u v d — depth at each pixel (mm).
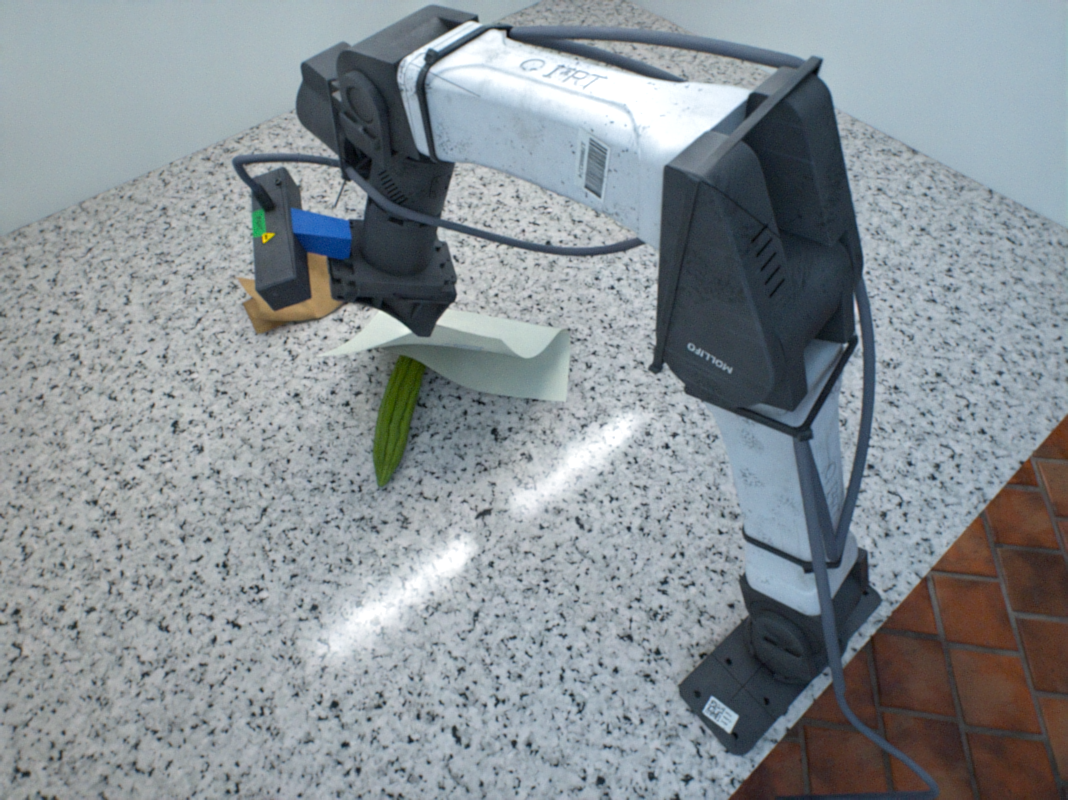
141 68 842
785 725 523
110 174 902
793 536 387
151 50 836
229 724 532
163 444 681
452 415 694
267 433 686
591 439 674
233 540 620
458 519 627
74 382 728
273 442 680
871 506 626
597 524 622
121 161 900
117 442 683
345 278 486
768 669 541
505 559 604
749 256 250
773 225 257
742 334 272
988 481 638
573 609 578
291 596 589
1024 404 687
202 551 615
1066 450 1617
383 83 353
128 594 593
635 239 409
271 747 522
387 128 376
